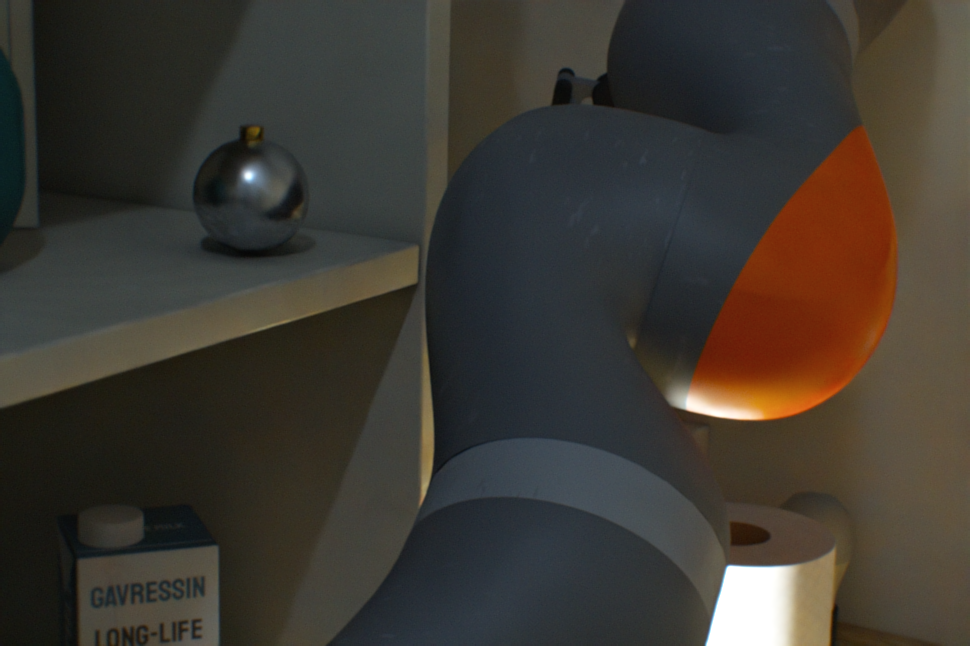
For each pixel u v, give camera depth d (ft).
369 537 3.608
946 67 4.765
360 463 3.589
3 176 3.011
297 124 3.524
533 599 2.578
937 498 4.971
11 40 3.383
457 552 2.636
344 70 3.452
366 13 3.408
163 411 3.806
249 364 3.678
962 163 4.786
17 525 4.061
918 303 4.905
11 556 4.086
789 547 4.018
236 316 3.018
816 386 3.180
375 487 3.581
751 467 5.218
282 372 3.642
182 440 3.795
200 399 3.754
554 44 5.290
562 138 3.170
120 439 3.876
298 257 3.283
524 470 2.711
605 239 3.053
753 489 5.226
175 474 3.820
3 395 2.617
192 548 3.388
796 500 4.650
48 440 3.974
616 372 2.868
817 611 3.992
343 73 3.455
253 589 3.772
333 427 3.605
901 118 4.843
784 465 5.168
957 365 4.883
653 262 3.070
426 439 3.525
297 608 3.725
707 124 3.464
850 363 3.182
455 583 2.595
